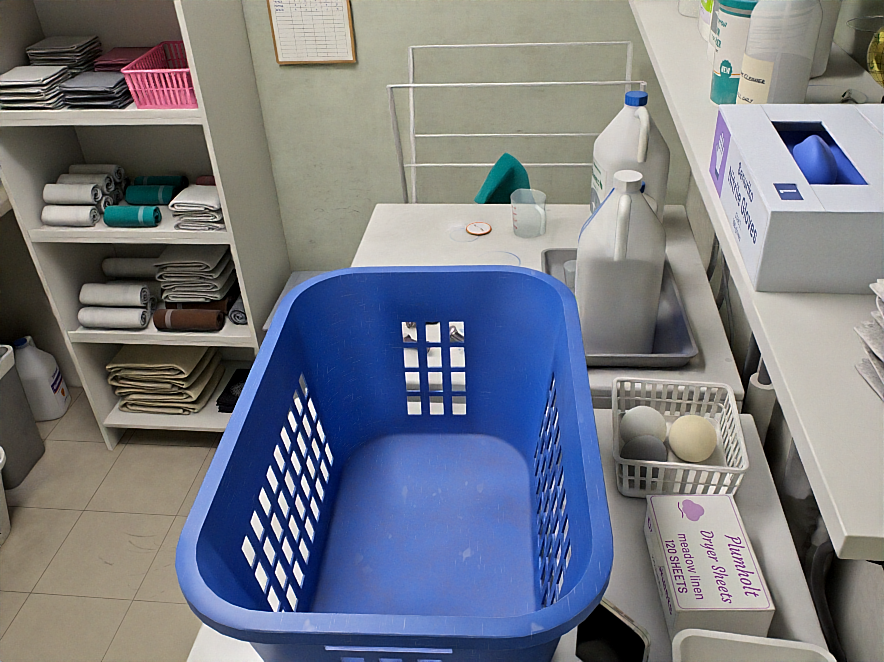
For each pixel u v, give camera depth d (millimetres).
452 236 1731
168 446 2656
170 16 2164
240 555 781
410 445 1173
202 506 733
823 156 631
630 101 1525
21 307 2769
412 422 1184
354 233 2501
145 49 2182
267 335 964
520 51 2119
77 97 1981
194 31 1845
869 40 1044
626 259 1212
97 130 2388
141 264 2505
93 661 1994
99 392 2564
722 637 748
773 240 581
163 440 2683
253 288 2269
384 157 2341
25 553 2299
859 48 1076
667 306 1449
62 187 2209
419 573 979
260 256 2321
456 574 975
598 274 1238
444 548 1010
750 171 631
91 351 2512
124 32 2205
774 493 1065
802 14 757
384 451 1165
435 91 2209
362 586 967
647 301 1248
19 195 2146
